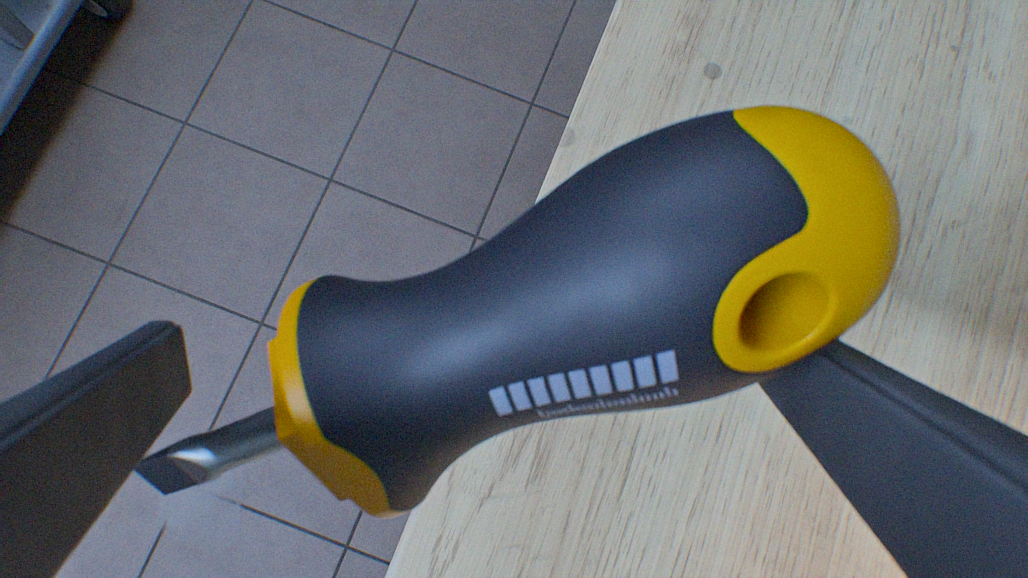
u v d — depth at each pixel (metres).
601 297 0.068
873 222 0.066
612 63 0.396
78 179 1.272
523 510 0.341
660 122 0.390
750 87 0.399
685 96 0.395
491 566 0.335
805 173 0.065
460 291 0.077
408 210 1.305
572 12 1.419
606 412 0.079
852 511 0.353
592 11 1.423
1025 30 0.421
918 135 0.401
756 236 0.065
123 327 1.222
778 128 0.068
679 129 0.073
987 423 0.063
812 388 0.086
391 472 0.079
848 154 0.067
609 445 0.351
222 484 1.179
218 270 1.256
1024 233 0.392
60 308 1.221
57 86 1.306
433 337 0.076
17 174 1.266
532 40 1.399
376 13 1.387
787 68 0.404
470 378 0.076
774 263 0.065
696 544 0.344
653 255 0.066
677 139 0.071
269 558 1.161
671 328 0.067
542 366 0.073
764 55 0.404
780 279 0.078
